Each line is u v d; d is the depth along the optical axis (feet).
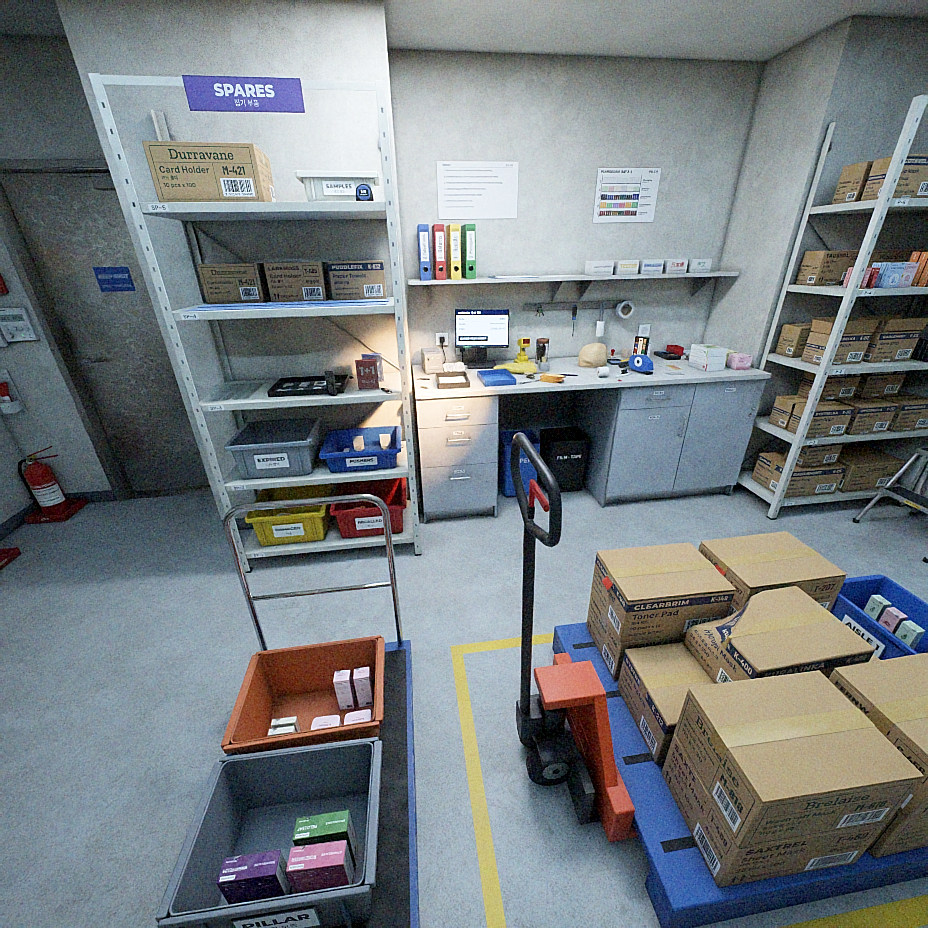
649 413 8.683
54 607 7.163
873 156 7.613
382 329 7.745
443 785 4.654
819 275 7.894
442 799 4.534
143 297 8.817
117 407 9.680
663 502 9.793
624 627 4.862
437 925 3.683
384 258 7.251
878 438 8.539
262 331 7.485
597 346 9.181
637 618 4.823
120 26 5.641
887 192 6.475
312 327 7.568
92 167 7.547
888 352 8.006
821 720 3.455
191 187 5.406
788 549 5.426
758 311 8.873
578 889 3.875
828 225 8.031
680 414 8.792
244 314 6.006
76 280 8.532
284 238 6.928
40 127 7.280
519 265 9.276
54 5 6.006
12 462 9.316
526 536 3.385
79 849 4.205
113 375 9.380
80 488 10.081
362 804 4.016
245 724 4.188
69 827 4.371
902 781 3.085
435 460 8.481
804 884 3.550
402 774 4.257
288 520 7.677
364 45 6.050
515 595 7.218
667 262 9.077
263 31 5.848
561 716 4.308
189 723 5.328
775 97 8.111
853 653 4.027
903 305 8.963
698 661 4.701
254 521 7.541
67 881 3.990
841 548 8.183
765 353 8.896
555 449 9.699
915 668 3.868
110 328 8.979
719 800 3.423
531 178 8.598
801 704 3.582
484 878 3.954
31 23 6.446
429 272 8.380
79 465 9.845
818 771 3.122
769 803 2.980
